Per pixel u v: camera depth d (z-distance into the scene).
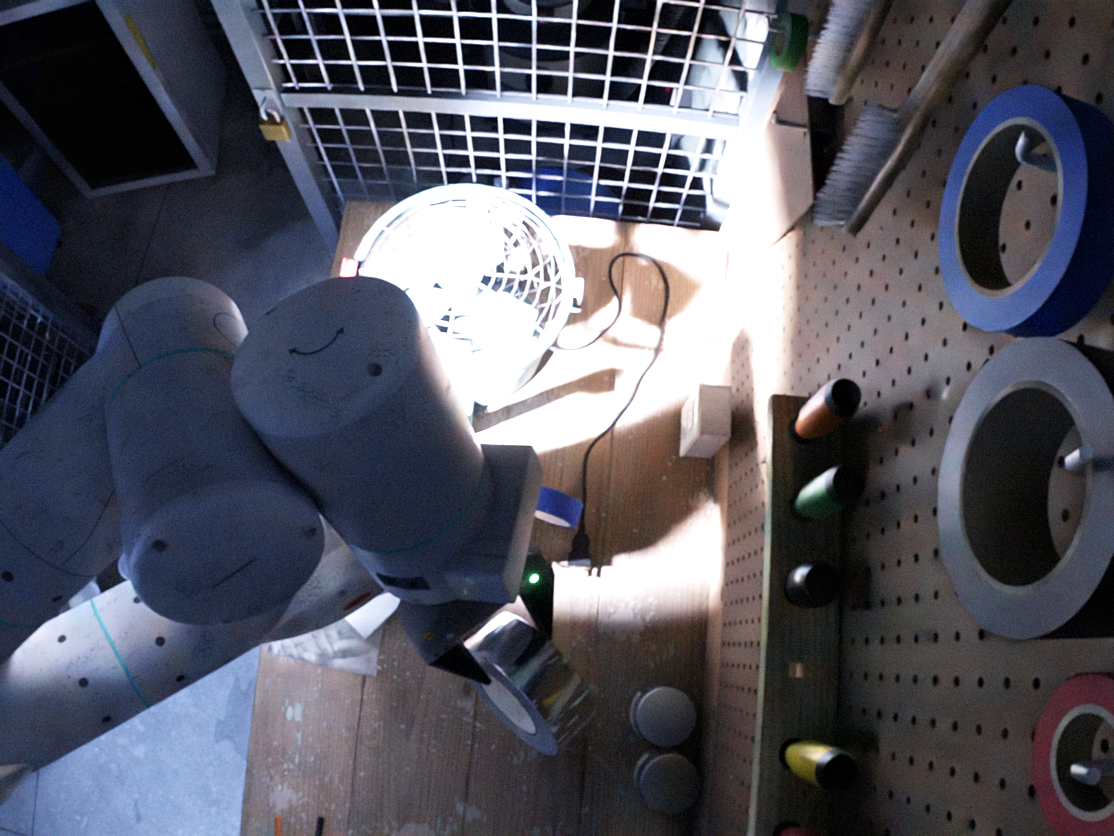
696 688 1.008
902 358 0.498
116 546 0.426
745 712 0.779
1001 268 0.333
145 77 1.799
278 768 0.956
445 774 0.963
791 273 0.785
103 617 0.531
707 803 0.893
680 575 1.056
